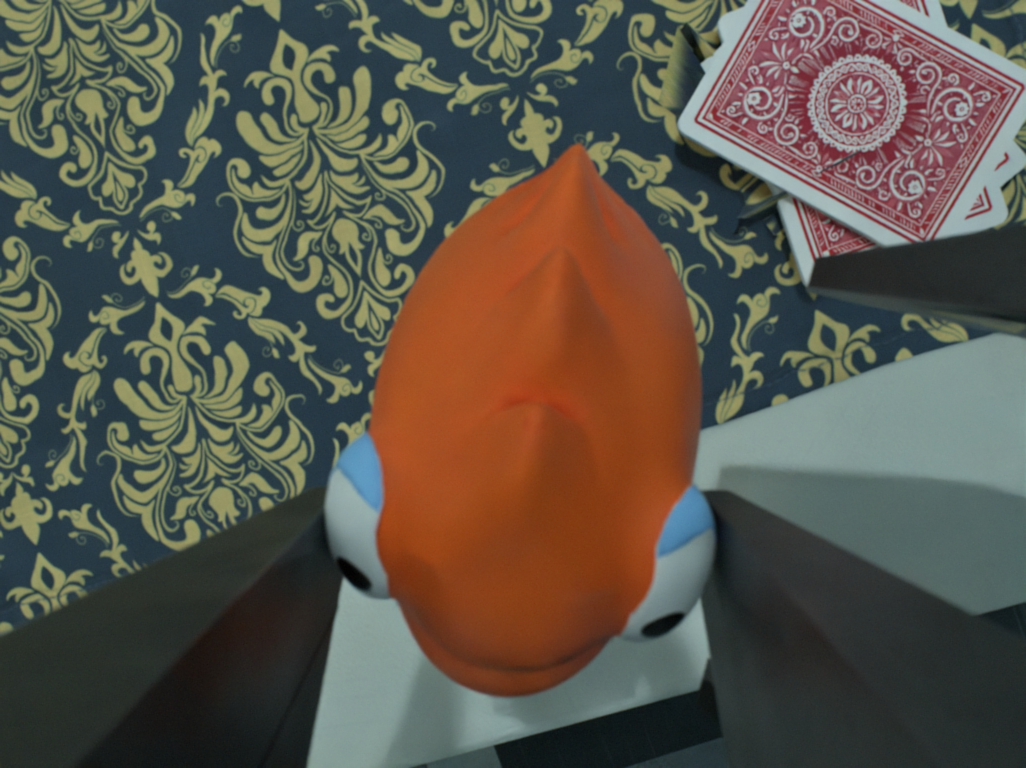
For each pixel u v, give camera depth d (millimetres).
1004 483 280
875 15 257
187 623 85
